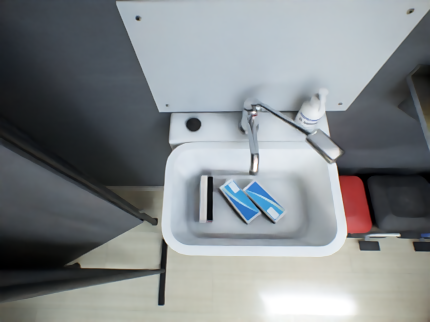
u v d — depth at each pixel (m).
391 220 1.067
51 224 0.798
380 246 1.389
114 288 1.360
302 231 0.743
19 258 0.893
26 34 0.512
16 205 0.612
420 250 1.338
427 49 0.536
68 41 0.527
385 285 1.319
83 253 1.217
